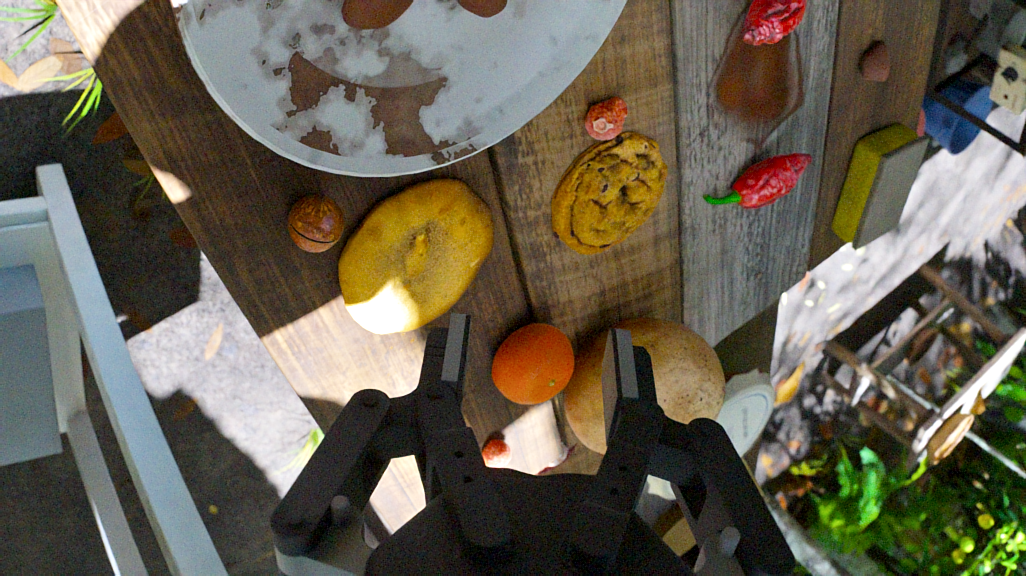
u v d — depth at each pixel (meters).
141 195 1.153
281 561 0.206
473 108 0.375
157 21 0.275
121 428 0.753
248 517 1.854
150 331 1.388
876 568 3.844
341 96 0.335
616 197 0.467
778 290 0.702
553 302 0.521
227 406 1.609
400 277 0.410
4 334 0.945
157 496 0.703
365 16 0.302
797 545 3.363
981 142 3.100
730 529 0.215
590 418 0.535
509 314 0.502
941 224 3.345
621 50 0.421
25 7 0.944
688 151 0.508
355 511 0.217
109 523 1.085
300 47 0.312
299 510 0.204
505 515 0.202
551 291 0.513
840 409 3.667
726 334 0.693
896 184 0.639
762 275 0.667
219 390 1.571
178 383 1.498
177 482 0.723
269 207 0.355
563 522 0.213
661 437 0.248
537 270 0.493
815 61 0.529
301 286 0.394
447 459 0.219
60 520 1.510
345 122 0.340
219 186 0.334
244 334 1.526
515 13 0.363
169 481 0.721
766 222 0.618
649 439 0.240
